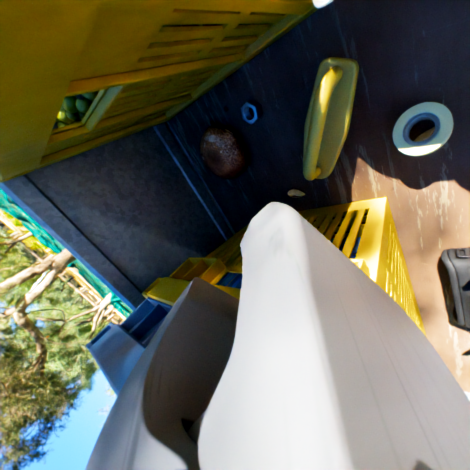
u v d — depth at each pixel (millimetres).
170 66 210
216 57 254
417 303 434
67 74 127
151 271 450
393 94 258
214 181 528
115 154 411
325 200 397
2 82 107
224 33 203
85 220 372
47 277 5138
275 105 338
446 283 374
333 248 66
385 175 318
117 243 406
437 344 476
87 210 375
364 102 277
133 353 242
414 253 370
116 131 364
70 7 85
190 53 214
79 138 300
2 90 112
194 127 453
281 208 72
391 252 285
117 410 61
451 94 233
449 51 216
